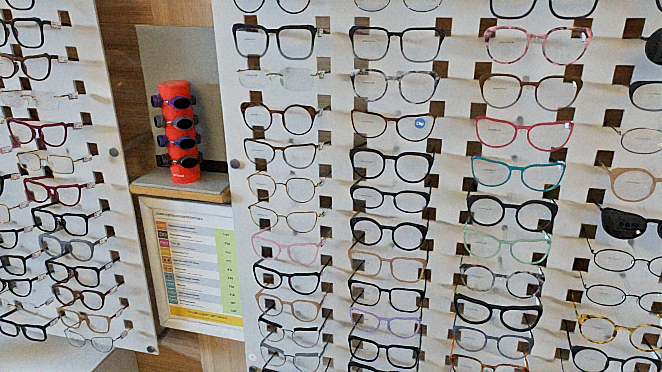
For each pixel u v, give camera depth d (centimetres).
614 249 74.0
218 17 83.0
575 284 84.0
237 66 85.4
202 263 109.5
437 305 92.8
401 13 75.1
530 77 73.6
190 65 95.9
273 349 99.9
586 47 65.0
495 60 68.3
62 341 132.7
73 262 114.4
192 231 106.9
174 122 92.1
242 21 82.2
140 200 106.5
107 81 93.6
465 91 76.8
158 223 108.5
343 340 102.0
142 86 105.9
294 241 96.0
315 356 97.8
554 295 85.7
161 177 101.2
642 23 77.8
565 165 71.9
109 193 103.8
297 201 85.3
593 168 76.2
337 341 102.5
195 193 95.7
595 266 81.9
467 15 72.7
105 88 94.3
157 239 110.3
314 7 78.2
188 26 93.7
